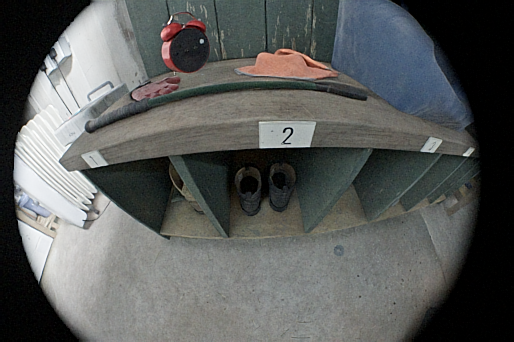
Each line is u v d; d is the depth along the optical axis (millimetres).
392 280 315
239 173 433
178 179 395
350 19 147
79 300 272
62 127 236
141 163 387
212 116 124
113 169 274
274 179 550
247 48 348
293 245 477
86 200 505
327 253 441
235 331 305
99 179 229
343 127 118
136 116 158
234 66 285
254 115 120
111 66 322
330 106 130
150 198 425
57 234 468
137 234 520
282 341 272
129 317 294
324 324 287
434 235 352
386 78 145
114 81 373
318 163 321
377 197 370
